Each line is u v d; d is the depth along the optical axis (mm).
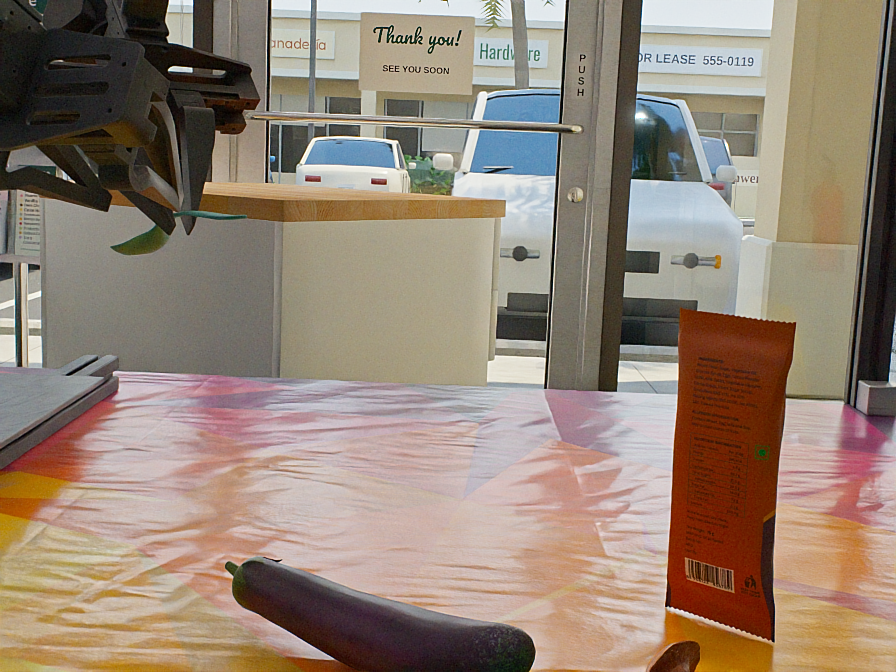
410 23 3027
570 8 3001
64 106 544
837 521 962
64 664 639
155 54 711
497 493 999
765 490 689
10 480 979
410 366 2320
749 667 672
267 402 1322
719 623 732
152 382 1406
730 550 705
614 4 2964
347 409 1303
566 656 676
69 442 1110
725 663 676
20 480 980
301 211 2036
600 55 3001
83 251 2395
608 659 674
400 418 1269
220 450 1103
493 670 576
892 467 1148
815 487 1062
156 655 655
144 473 1016
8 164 2746
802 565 850
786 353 677
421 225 2290
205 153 699
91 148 561
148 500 939
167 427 1185
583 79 3028
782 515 971
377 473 1046
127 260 2302
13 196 2755
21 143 546
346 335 2165
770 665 676
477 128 2982
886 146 1380
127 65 538
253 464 1059
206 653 660
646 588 790
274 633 691
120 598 735
